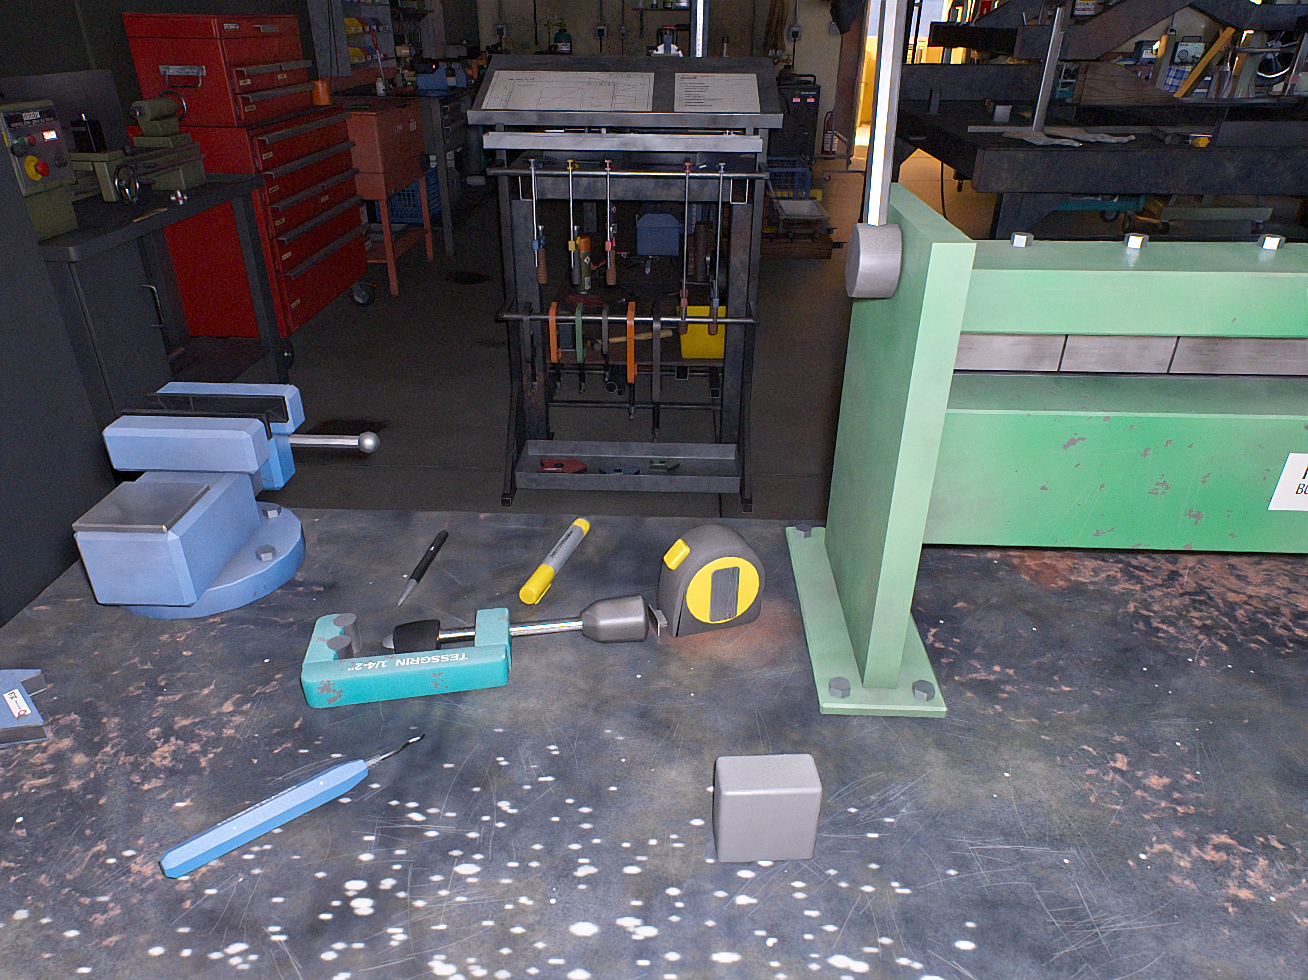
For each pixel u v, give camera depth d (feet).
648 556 2.685
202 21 10.193
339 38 16.210
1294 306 1.791
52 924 1.602
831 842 1.765
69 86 9.572
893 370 1.894
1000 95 13.639
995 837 1.781
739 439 9.590
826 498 9.151
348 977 1.515
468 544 2.737
